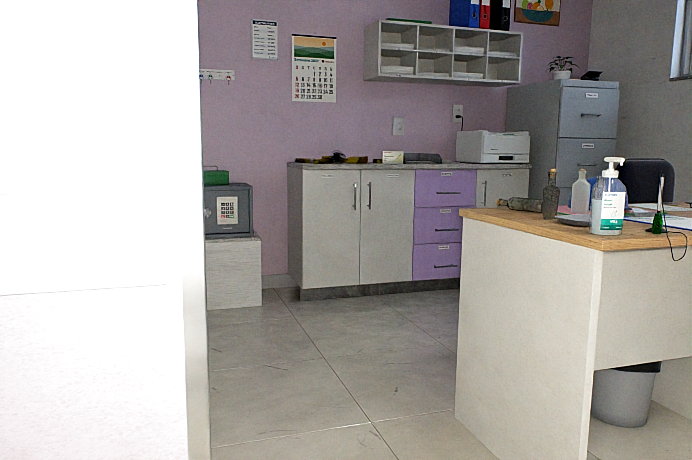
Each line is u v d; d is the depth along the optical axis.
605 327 1.639
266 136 3.481
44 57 0.616
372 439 1.767
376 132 3.713
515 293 1.550
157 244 0.673
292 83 3.479
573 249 1.319
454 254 3.552
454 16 3.680
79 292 0.663
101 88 0.638
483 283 1.708
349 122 3.642
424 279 3.508
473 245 1.756
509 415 1.600
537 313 1.459
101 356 0.682
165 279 0.684
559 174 3.502
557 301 1.381
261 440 1.756
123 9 0.634
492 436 1.691
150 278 0.676
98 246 0.651
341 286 3.396
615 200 1.282
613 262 1.611
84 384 0.681
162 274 0.680
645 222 1.517
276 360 2.408
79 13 0.620
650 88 3.645
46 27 0.612
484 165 3.501
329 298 3.382
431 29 3.520
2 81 0.606
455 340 2.680
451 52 3.508
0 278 0.623
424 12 3.696
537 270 1.452
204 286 0.709
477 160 3.561
